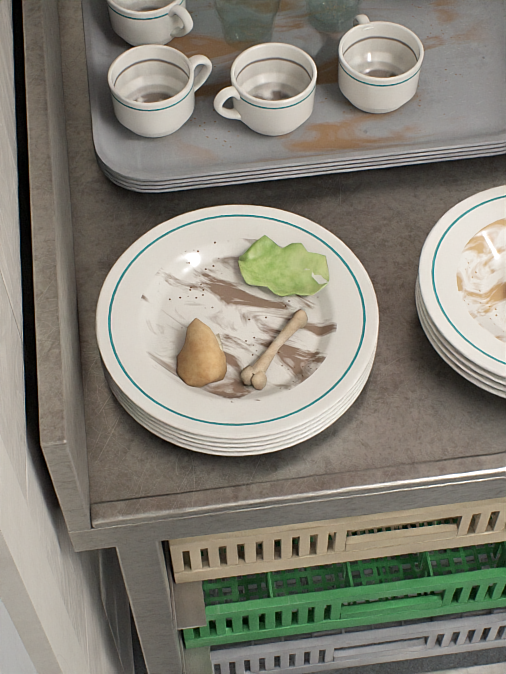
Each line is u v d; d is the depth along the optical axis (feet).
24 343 3.186
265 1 4.407
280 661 5.189
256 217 3.722
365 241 3.878
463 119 4.065
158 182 3.894
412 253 3.848
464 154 3.974
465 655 6.039
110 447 3.476
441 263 3.566
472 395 3.553
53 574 3.223
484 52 4.242
